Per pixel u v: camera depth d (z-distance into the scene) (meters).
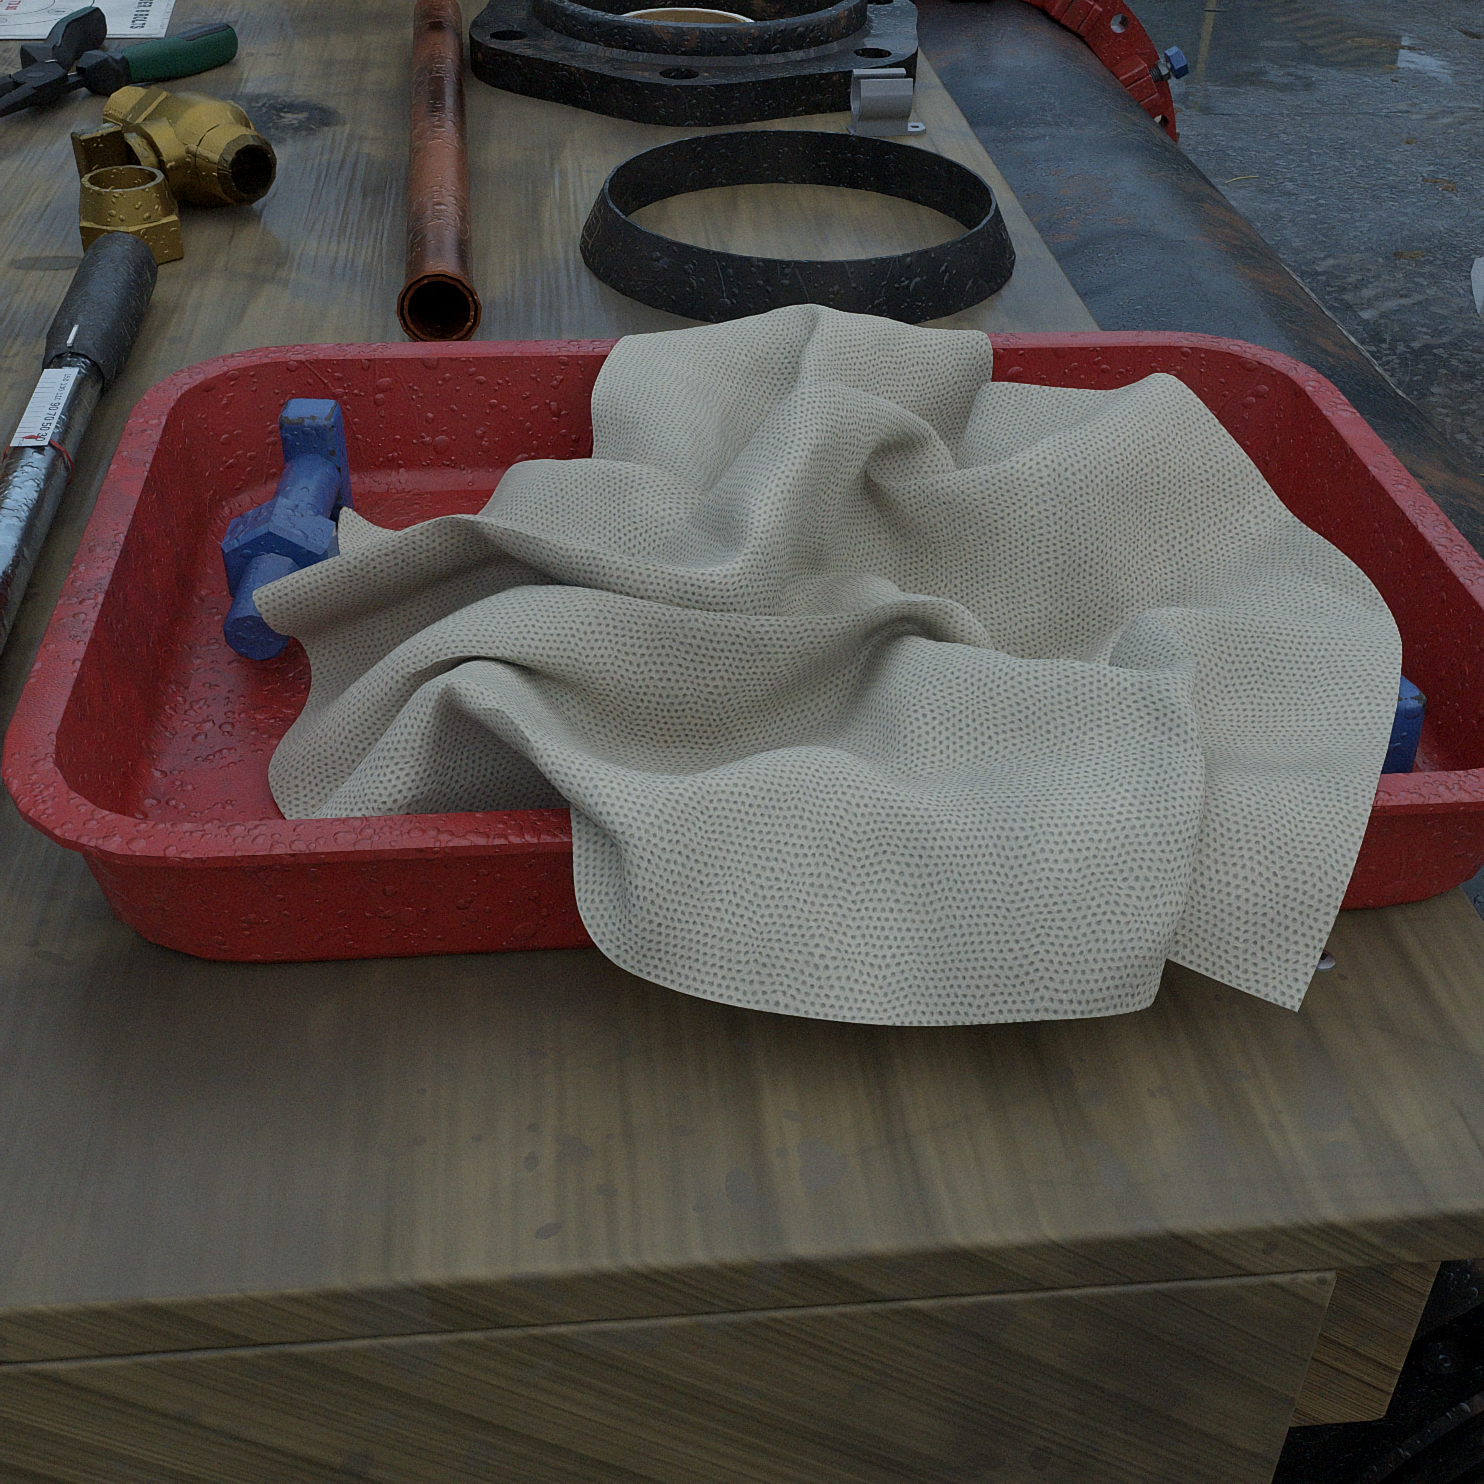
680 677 0.481
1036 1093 0.426
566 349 0.638
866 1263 0.390
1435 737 0.531
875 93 0.984
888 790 0.428
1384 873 0.468
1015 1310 0.405
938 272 0.795
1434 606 0.539
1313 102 3.856
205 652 0.558
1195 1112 0.422
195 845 0.411
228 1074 0.423
